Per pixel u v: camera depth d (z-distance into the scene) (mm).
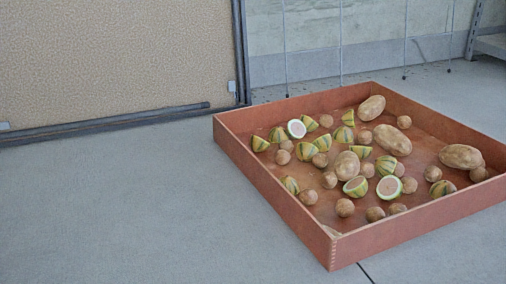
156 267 848
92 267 850
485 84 1655
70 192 1070
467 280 810
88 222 969
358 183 1004
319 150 1194
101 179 1119
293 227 929
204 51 1393
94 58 1290
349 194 1007
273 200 993
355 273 828
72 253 884
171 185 1092
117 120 1346
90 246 902
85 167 1170
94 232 940
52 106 1292
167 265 852
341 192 1047
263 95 1587
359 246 834
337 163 1062
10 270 846
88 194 1062
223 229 944
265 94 1595
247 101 1475
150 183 1100
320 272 832
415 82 1681
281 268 842
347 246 816
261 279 818
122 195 1057
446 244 895
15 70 1230
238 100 1484
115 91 1339
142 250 890
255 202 1026
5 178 1128
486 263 847
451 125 1217
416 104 1318
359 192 996
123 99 1354
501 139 1279
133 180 1113
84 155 1226
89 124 1321
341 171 1035
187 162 1187
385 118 1395
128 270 842
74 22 1243
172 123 1396
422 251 878
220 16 1376
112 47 1297
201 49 1388
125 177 1126
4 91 1237
